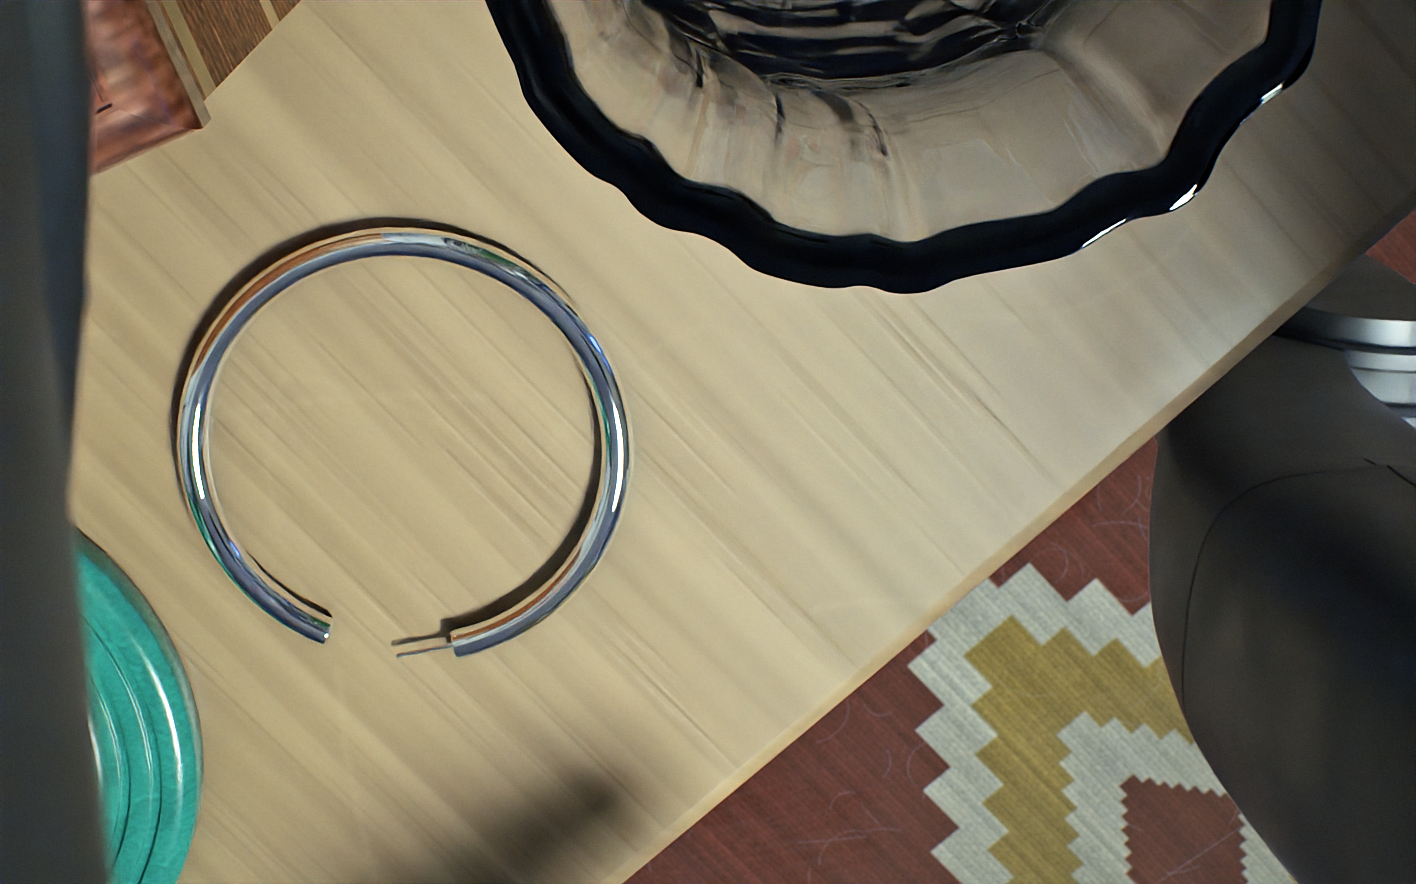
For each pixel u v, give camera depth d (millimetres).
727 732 428
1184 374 407
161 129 273
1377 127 394
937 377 408
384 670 427
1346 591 597
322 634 420
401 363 411
